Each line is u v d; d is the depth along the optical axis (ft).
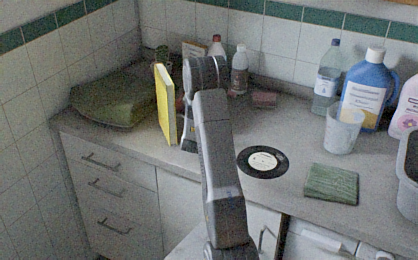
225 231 2.456
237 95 5.501
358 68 4.502
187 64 2.472
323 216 3.798
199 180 4.309
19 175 4.848
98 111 4.767
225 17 5.396
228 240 2.464
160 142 4.664
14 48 4.275
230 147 2.495
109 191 5.187
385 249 3.647
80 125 4.912
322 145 4.651
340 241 4.107
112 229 5.681
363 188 4.100
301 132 4.846
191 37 5.820
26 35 4.361
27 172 4.949
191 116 2.997
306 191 4.025
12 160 4.687
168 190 4.822
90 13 5.120
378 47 4.396
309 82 5.350
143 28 6.131
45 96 4.853
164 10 5.781
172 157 4.454
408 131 4.034
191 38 5.829
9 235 4.986
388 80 4.437
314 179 4.144
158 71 4.364
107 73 5.764
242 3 5.177
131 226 5.674
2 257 4.988
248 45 5.467
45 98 4.862
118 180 5.195
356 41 4.779
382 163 4.411
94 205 5.832
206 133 2.472
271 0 4.984
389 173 4.283
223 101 2.503
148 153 4.504
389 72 4.479
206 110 2.479
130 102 4.752
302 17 4.919
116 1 5.491
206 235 4.192
